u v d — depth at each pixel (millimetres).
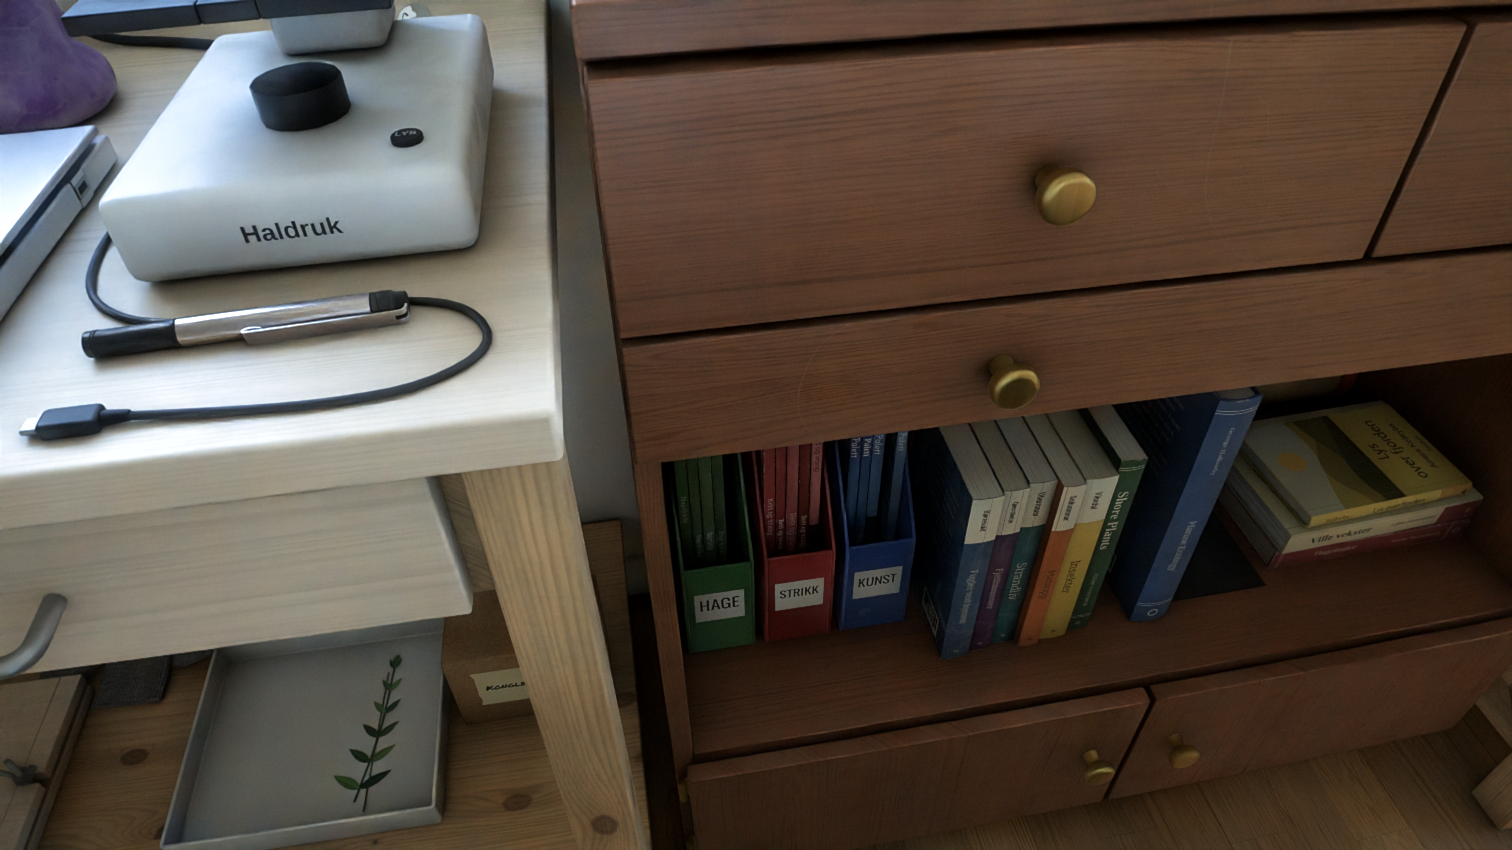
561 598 443
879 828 845
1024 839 967
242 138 414
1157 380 527
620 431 1031
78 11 343
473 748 876
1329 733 891
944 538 751
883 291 454
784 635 816
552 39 748
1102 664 797
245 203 384
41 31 503
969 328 478
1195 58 401
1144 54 396
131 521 360
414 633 965
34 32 501
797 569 759
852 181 412
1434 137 450
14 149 458
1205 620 829
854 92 385
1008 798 852
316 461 339
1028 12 380
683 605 771
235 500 345
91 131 473
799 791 771
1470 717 1060
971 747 774
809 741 758
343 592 406
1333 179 456
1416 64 421
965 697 775
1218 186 447
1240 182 448
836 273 442
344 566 396
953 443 717
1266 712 834
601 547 1059
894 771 778
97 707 904
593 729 521
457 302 390
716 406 483
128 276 414
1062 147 419
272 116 414
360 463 343
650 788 1012
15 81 503
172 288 406
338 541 386
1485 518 873
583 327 933
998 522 695
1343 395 1040
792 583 770
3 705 874
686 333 457
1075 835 969
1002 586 755
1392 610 834
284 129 417
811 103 385
